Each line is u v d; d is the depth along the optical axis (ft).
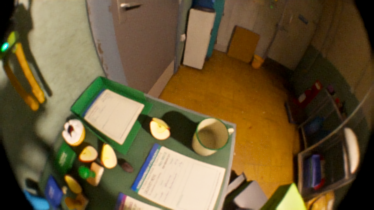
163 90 4.602
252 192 1.618
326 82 2.747
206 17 3.903
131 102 1.165
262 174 2.495
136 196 0.566
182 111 1.201
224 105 4.434
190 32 4.585
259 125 3.886
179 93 4.595
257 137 3.508
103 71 1.409
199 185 0.701
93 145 0.764
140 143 0.901
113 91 1.239
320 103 2.979
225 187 0.695
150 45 2.566
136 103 1.166
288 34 4.751
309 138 2.835
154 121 0.880
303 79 5.061
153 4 1.941
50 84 0.571
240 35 6.305
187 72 5.601
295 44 4.870
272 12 4.545
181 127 1.072
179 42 4.460
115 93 1.223
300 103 4.665
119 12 1.237
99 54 1.179
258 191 1.607
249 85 5.579
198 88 4.922
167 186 0.672
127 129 0.948
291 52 5.398
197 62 5.571
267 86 5.814
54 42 0.495
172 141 0.963
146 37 2.268
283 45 5.433
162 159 0.829
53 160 0.430
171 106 1.228
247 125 3.860
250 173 2.576
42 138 0.417
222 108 4.319
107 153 0.663
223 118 4.001
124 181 0.632
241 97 4.868
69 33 0.647
